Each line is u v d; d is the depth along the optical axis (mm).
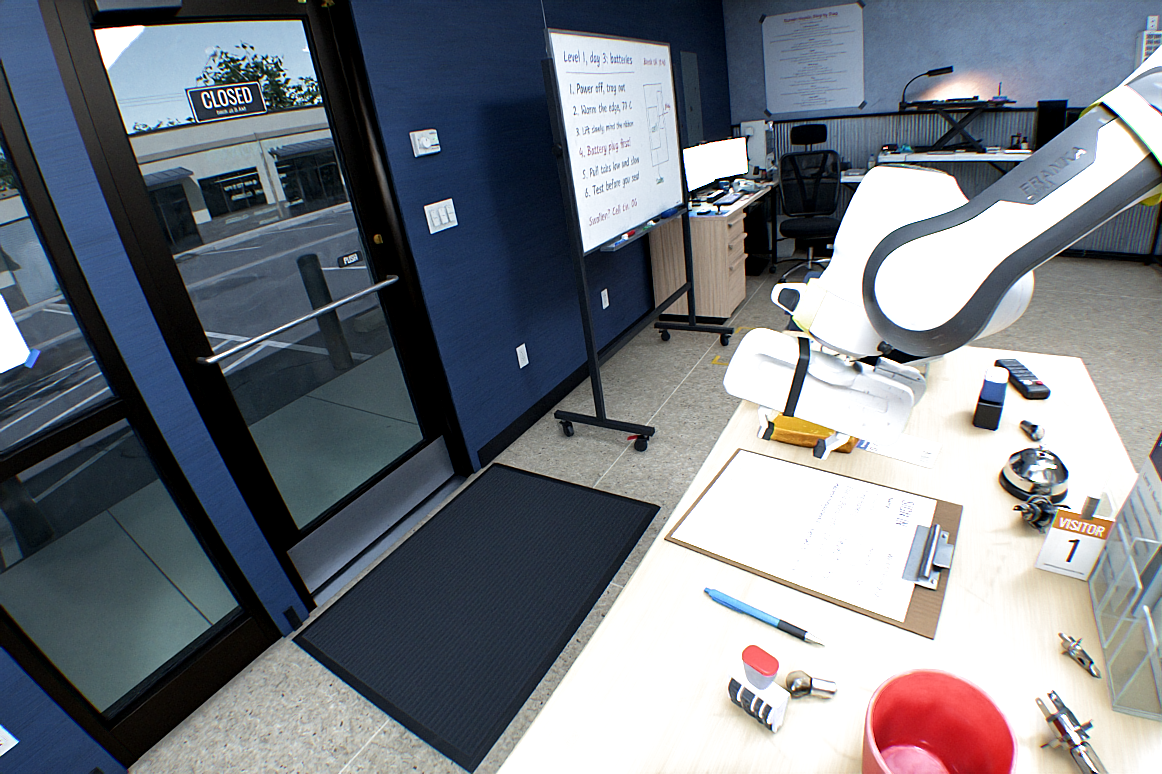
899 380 517
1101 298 3124
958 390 845
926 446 731
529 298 2743
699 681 486
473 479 2523
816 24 4265
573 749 446
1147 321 2726
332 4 1583
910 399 508
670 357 3384
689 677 492
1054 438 684
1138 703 350
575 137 2081
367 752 1367
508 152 2457
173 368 1398
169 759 1374
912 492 656
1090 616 437
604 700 485
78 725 1223
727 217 3356
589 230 2256
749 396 575
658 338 3693
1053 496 574
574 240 2169
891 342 385
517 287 2651
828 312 489
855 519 630
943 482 659
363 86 1786
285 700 1548
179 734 1453
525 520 2181
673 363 3298
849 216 462
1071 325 2860
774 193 4554
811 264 4295
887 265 360
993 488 627
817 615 525
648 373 3230
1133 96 234
